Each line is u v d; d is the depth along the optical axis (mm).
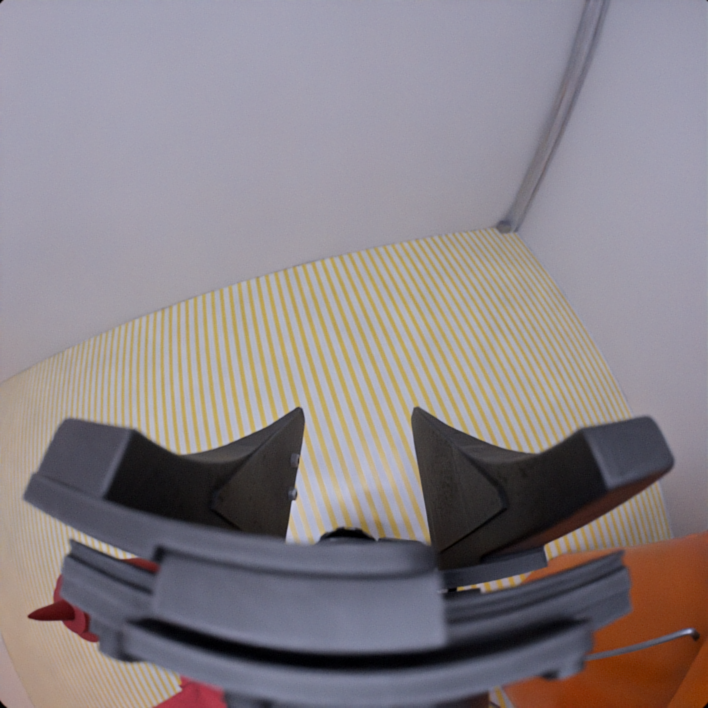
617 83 159
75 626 67
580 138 257
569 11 122
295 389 326
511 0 127
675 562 79
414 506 270
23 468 249
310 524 262
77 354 341
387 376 334
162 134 188
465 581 57
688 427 211
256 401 319
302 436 142
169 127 185
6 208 140
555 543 242
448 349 351
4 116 73
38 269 220
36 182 147
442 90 230
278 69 177
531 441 298
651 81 117
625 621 75
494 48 184
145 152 194
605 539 234
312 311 373
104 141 162
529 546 55
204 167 237
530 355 348
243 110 202
